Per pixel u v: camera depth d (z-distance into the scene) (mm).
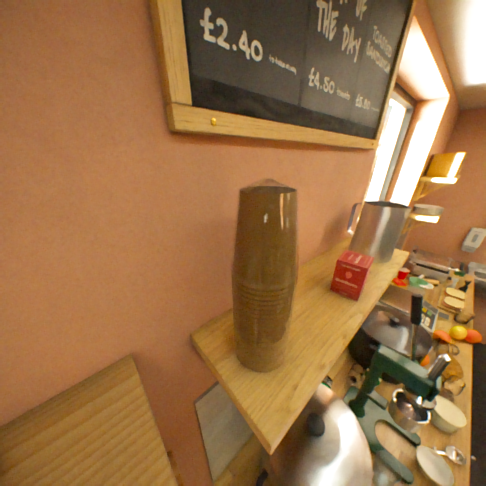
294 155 376
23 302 181
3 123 141
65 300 202
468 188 1866
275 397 247
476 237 1858
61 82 153
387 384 927
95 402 218
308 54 297
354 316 374
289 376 271
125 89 179
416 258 1754
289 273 214
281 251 198
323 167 465
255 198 181
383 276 501
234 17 209
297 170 399
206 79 211
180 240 270
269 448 210
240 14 212
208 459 555
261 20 230
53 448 183
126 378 242
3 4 126
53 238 180
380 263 564
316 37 296
